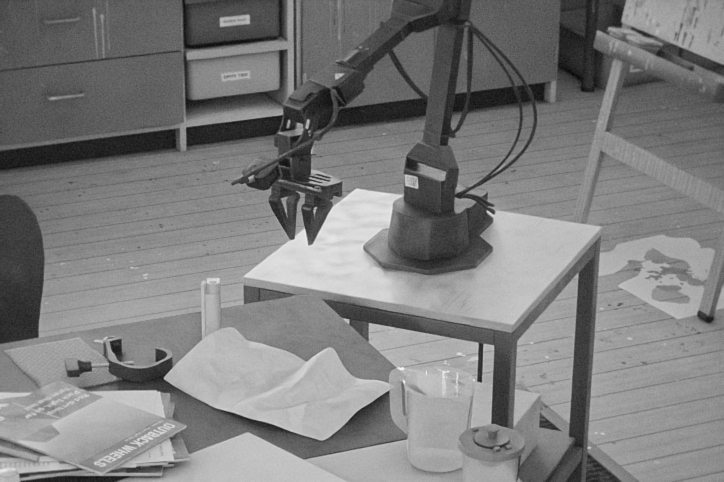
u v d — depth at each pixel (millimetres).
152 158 5771
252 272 3335
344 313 3268
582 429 3675
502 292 3263
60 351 3002
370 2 5869
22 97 5551
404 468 2670
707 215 5374
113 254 5093
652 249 5147
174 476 2642
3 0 5425
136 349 3013
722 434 4193
